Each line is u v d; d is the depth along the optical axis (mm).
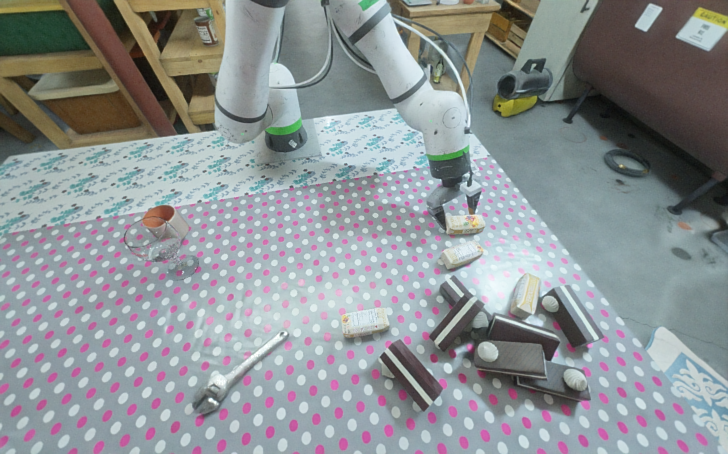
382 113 1164
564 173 2128
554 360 588
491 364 536
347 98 2785
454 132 617
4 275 701
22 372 569
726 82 1475
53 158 977
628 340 614
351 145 1032
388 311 650
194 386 555
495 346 551
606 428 518
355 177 927
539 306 660
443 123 608
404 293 678
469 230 764
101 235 777
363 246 760
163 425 517
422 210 840
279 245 760
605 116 2598
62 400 540
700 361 1226
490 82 3005
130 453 492
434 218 761
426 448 499
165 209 756
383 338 613
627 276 1599
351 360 586
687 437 510
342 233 786
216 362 582
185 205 846
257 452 494
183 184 902
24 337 610
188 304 658
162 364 579
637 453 496
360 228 797
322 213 830
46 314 641
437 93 617
